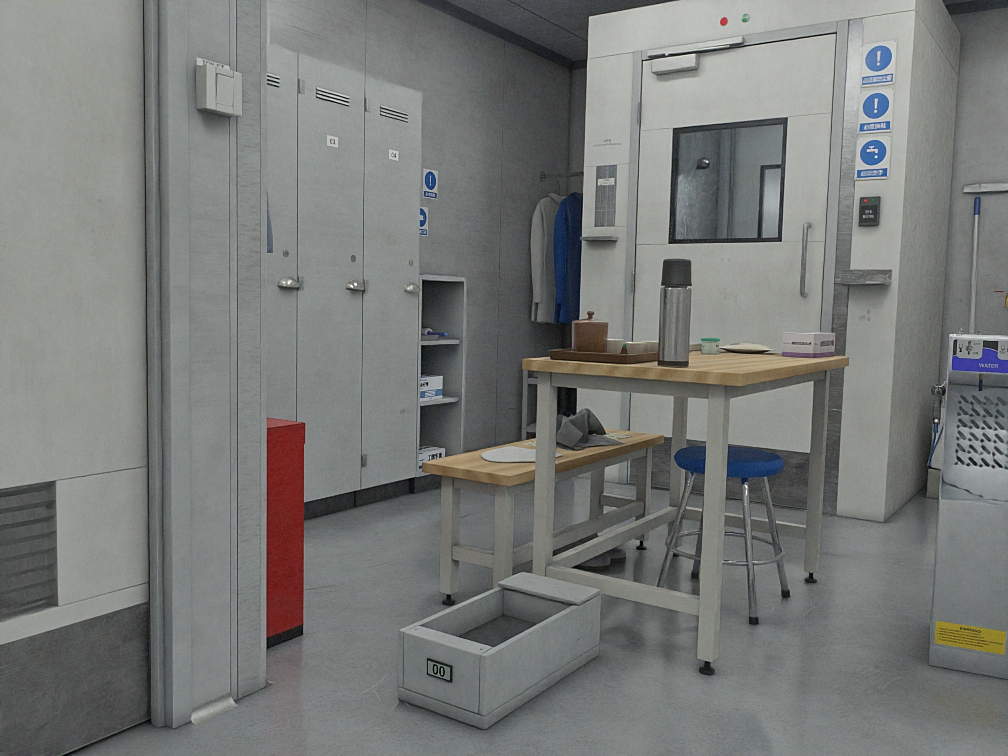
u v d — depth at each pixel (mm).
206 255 1822
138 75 1730
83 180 1653
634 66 4260
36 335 1601
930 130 4021
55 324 1628
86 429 1691
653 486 4339
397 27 4427
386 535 3358
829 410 3847
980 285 4557
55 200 1613
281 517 2262
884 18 3635
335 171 3520
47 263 1608
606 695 2032
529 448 2870
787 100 3873
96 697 1745
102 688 1754
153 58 1717
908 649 2352
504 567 2478
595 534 3156
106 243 1699
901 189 3636
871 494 3769
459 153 4906
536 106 5508
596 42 4375
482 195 5108
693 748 1799
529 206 5520
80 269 1660
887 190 3666
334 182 3519
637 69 4252
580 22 4965
